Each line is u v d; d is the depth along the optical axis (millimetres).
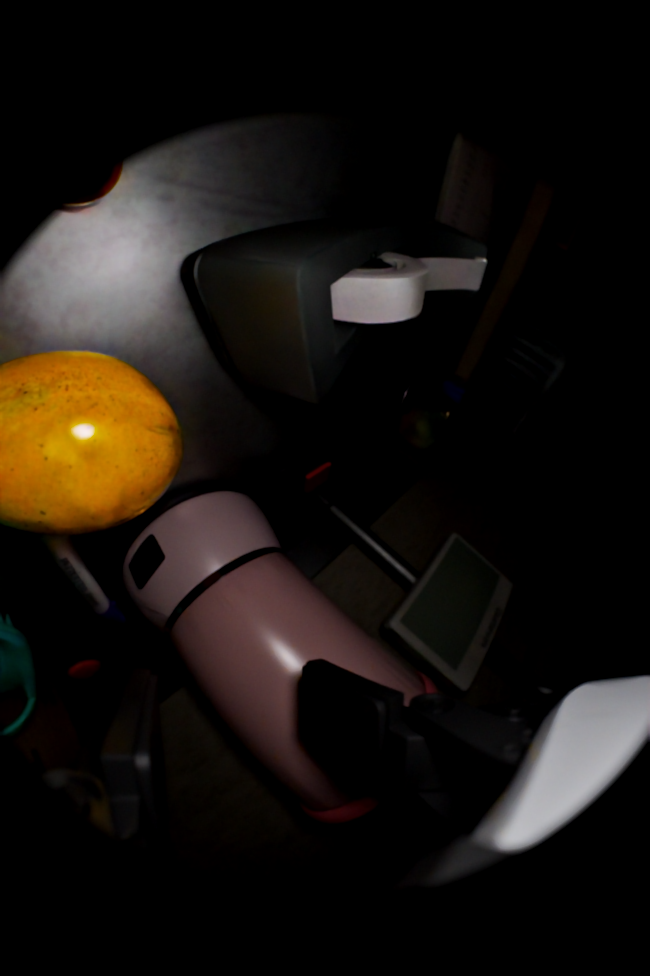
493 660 204
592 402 1031
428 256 88
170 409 68
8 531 58
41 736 61
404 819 137
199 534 128
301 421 186
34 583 79
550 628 298
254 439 161
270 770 83
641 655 253
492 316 241
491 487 410
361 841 120
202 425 121
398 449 499
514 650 274
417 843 115
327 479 226
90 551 105
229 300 55
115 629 139
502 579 232
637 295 449
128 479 53
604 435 606
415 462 483
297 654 105
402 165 59
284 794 152
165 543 120
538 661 263
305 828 128
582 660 260
